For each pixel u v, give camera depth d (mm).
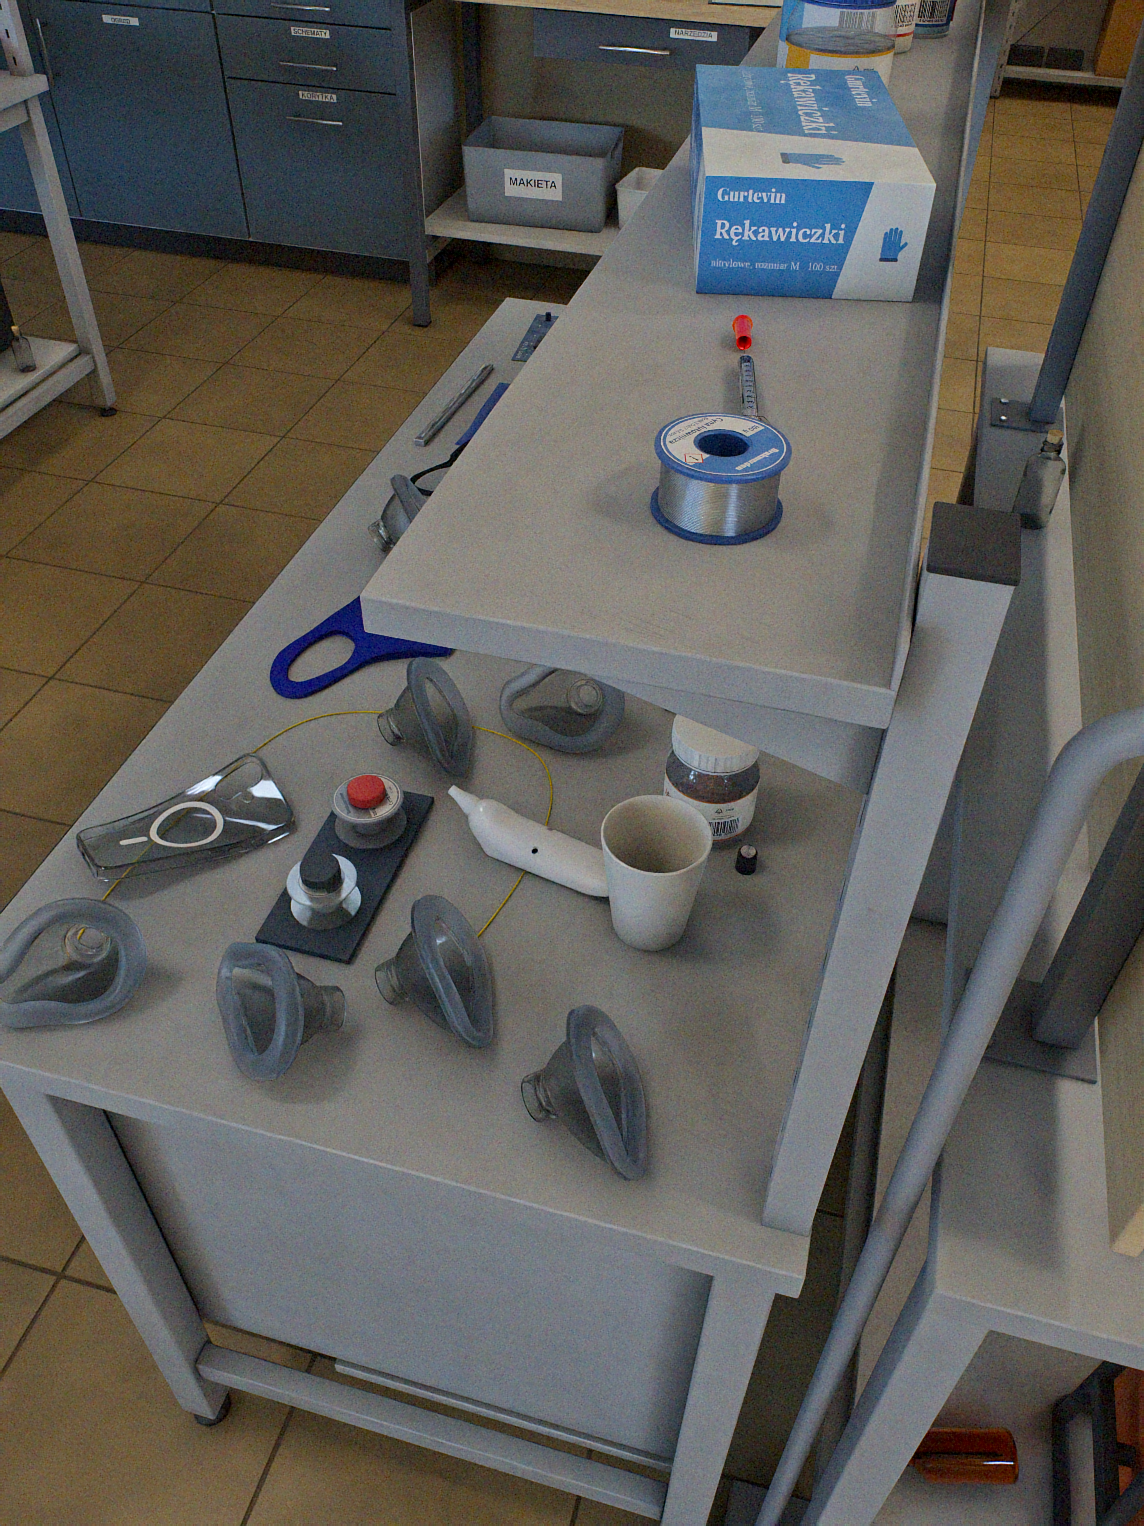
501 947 856
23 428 2961
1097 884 695
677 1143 747
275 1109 757
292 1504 1263
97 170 3642
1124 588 904
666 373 592
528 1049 794
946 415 3129
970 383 3272
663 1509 1124
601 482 513
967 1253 679
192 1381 1219
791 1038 806
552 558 469
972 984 583
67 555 2557
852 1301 819
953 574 394
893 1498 1118
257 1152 927
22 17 3397
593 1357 1019
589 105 3486
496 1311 1008
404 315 3516
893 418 563
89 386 3135
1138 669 817
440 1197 739
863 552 478
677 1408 1044
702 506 472
